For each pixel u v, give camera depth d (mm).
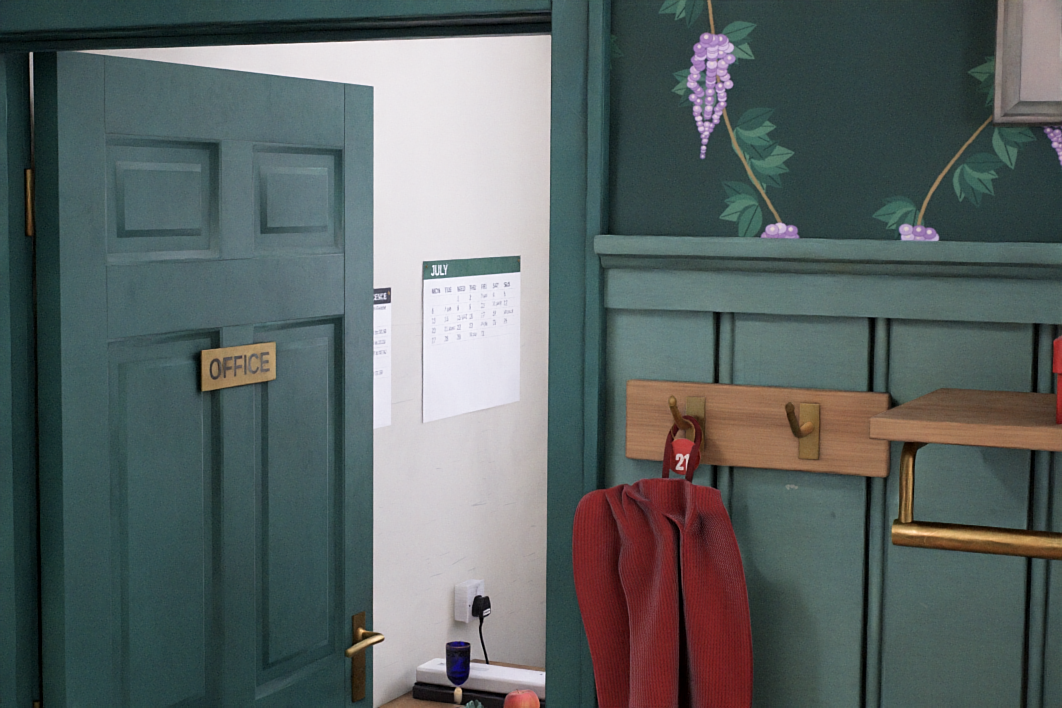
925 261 1864
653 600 1955
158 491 2829
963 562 1908
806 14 1934
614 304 2041
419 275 3984
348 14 2147
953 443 1602
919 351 1910
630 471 2062
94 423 2670
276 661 3163
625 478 2065
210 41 2338
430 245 4024
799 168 1950
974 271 1856
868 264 1901
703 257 1973
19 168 2577
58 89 2564
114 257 2708
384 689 3924
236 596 3029
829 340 1951
